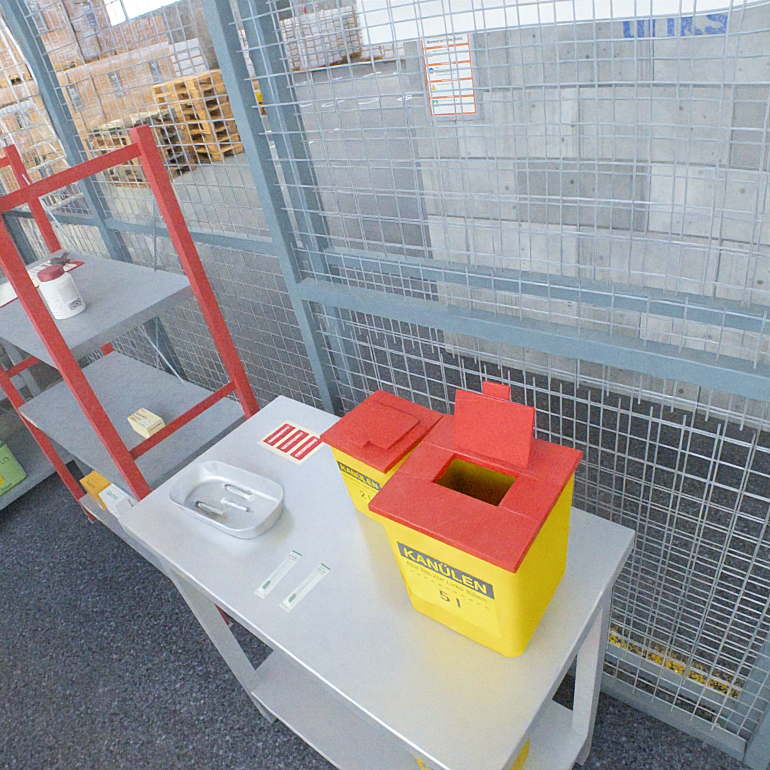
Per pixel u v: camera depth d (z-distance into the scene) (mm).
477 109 2112
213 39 1018
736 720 1227
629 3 672
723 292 1925
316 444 1157
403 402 935
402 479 717
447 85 2136
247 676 1413
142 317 1401
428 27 860
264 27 1002
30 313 1168
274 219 1201
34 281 1752
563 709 1269
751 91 1537
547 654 726
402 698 715
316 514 1001
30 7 8129
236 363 1612
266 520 966
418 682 728
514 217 2280
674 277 760
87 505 2264
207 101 8814
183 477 1097
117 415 1859
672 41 1594
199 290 1466
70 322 1419
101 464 1653
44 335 1200
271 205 1181
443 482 833
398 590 845
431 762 656
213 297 1501
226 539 993
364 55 16942
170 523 1052
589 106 1867
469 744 654
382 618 813
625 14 683
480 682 713
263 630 832
